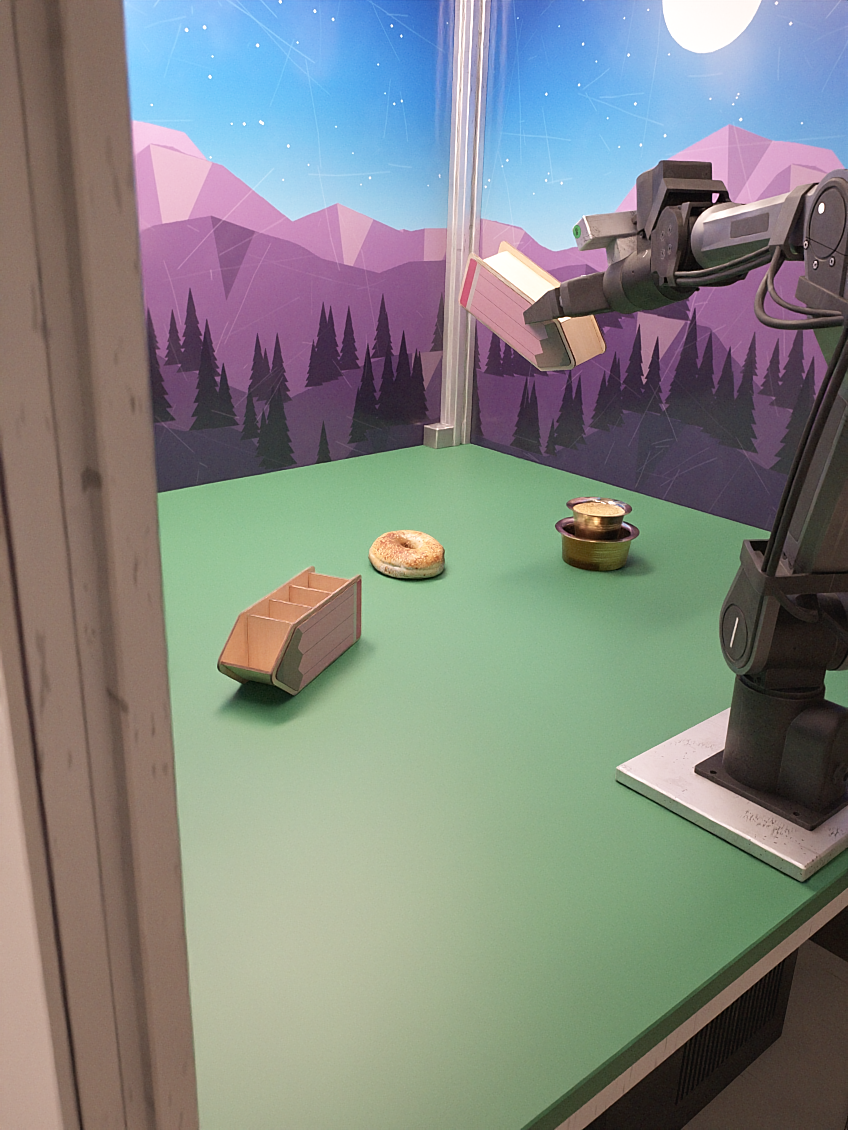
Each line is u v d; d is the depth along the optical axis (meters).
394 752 0.826
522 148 1.581
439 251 1.692
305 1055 0.538
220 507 1.420
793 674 0.729
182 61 1.318
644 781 0.774
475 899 0.660
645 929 0.638
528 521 1.405
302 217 1.502
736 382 1.386
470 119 1.605
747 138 1.299
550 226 1.572
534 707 0.905
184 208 1.378
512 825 0.737
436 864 0.692
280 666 0.872
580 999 0.581
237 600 1.111
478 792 0.776
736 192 1.327
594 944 0.624
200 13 1.316
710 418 1.429
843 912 1.887
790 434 1.342
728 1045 1.193
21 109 0.218
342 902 0.653
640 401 1.514
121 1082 0.318
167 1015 0.322
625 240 0.987
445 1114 0.507
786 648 0.713
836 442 0.631
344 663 0.975
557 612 1.108
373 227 1.590
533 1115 0.508
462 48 1.586
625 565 1.253
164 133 1.330
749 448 1.393
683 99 1.356
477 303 1.165
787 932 0.659
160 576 0.274
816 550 0.672
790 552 0.690
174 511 1.397
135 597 0.270
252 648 0.922
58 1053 0.297
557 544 1.318
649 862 0.702
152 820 0.295
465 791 0.776
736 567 1.259
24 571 0.248
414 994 0.581
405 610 1.100
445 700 0.912
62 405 0.251
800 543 0.677
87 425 0.254
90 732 0.284
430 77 1.580
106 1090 0.314
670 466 1.498
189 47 1.319
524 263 1.158
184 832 0.717
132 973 0.319
